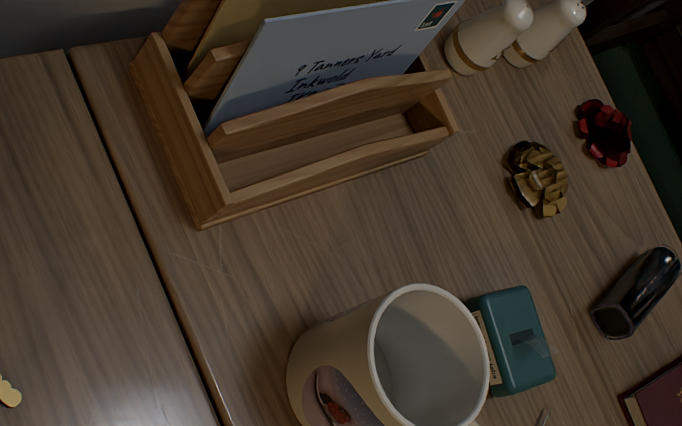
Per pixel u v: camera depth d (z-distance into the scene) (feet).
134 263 1.409
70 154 1.408
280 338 1.523
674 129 4.100
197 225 1.487
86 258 1.364
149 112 1.506
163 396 1.362
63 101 1.432
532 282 1.962
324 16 1.323
